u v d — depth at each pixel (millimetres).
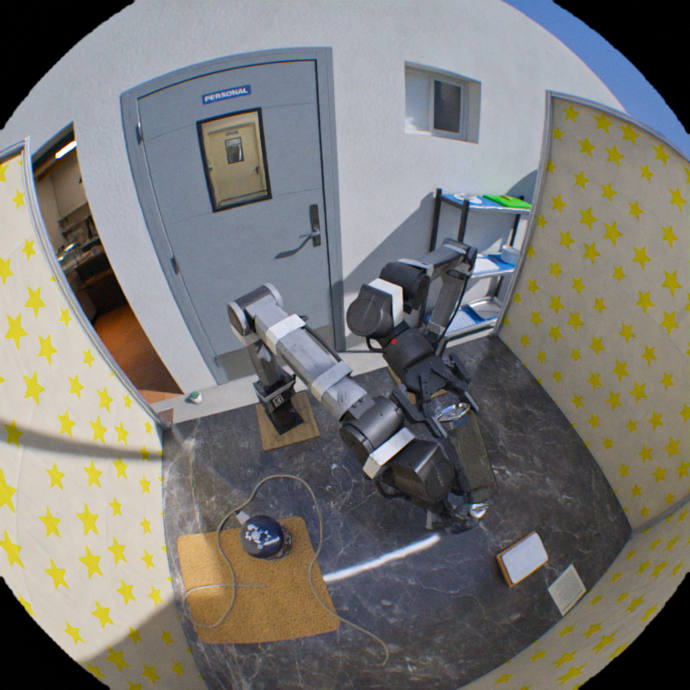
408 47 782
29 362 239
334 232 1536
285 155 1135
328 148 1169
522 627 295
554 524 476
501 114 1171
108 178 808
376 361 2158
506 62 829
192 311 1540
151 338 1539
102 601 175
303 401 807
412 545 513
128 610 220
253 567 475
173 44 437
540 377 805
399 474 319
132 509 430
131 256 1152
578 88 878
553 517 491
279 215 1359
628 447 443
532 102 1085
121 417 527
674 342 282
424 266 420
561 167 464
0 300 159
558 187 509
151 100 641
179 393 1978
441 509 404
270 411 646
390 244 1723
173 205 1088
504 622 324
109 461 420
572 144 386
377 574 470
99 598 174
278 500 605
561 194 510
